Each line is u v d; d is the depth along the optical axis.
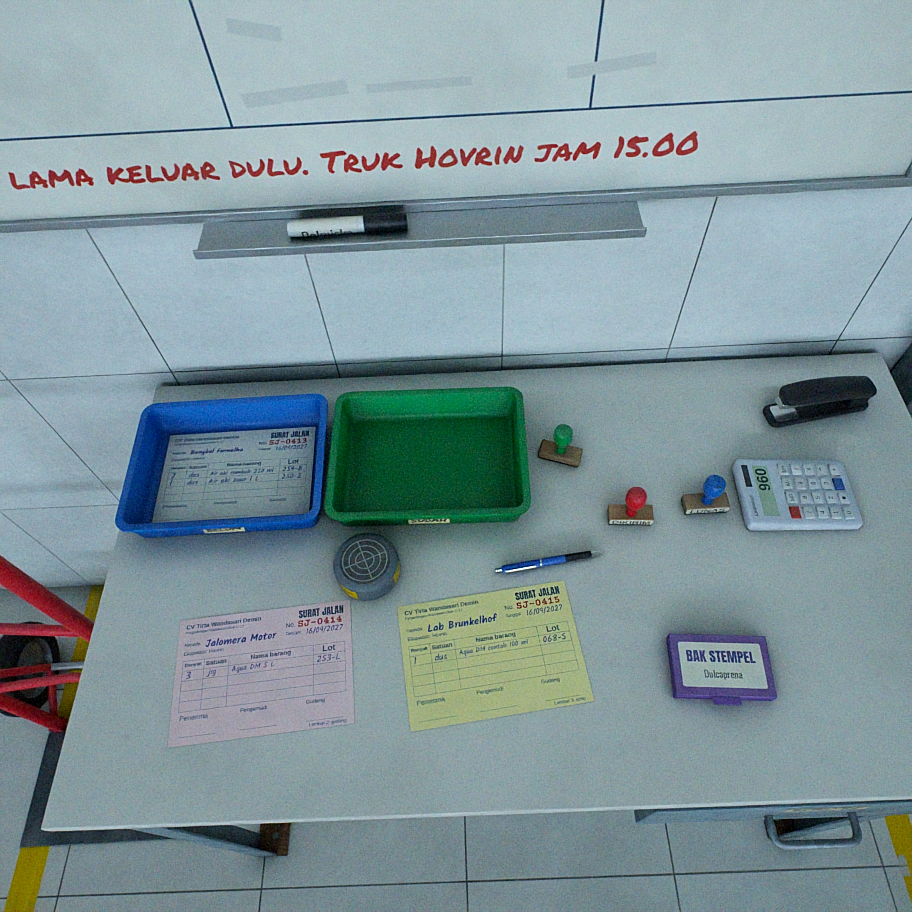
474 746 0.785
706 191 0.806
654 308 0.991
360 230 0.794
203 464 0.997
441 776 0.769
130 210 0.812
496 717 0.800
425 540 0.926
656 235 0.883
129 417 1.169
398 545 0.923
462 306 0.977
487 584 0.889
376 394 0.999
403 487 0.965
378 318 0.991
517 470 0.950
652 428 1.009
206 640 0.862
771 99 0.722
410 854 1.406
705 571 0.887
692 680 0.799
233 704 0.819
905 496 0.934
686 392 1.042
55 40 0.653
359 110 0.719
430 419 1.026
